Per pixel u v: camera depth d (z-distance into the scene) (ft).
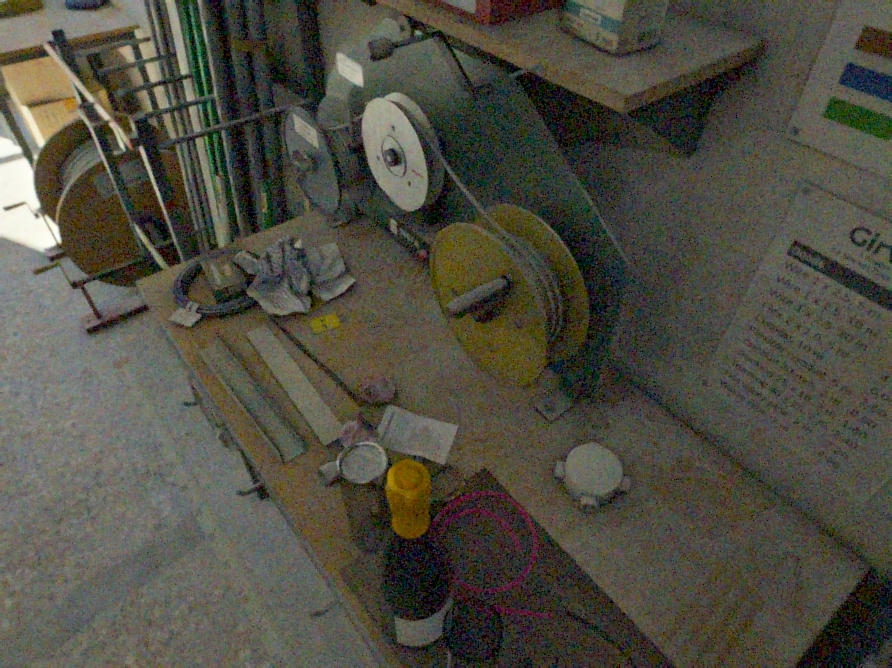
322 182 3.802
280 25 4.970
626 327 3.264
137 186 7.310
